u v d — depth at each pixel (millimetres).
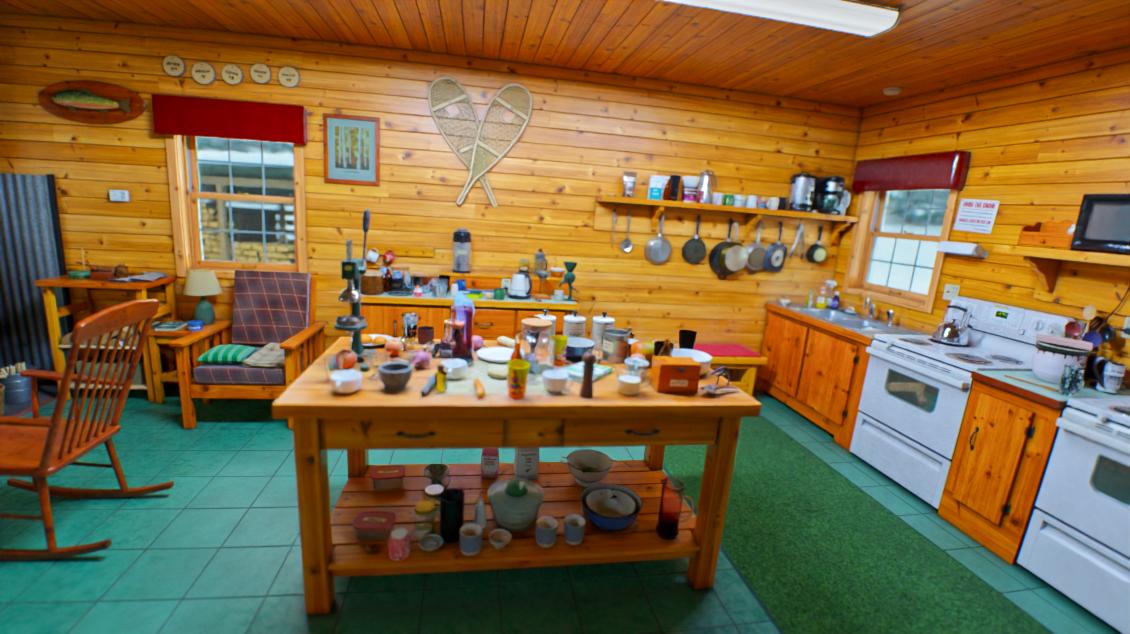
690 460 3337
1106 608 2033
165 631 1740
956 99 3538
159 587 1934
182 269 3785
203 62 3502
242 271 3704
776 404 4516
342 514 2167
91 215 3611
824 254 4617
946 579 2301
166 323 3615
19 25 3248
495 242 4168
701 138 4261
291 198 3915
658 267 4460
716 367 4300
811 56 3209
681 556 2147
